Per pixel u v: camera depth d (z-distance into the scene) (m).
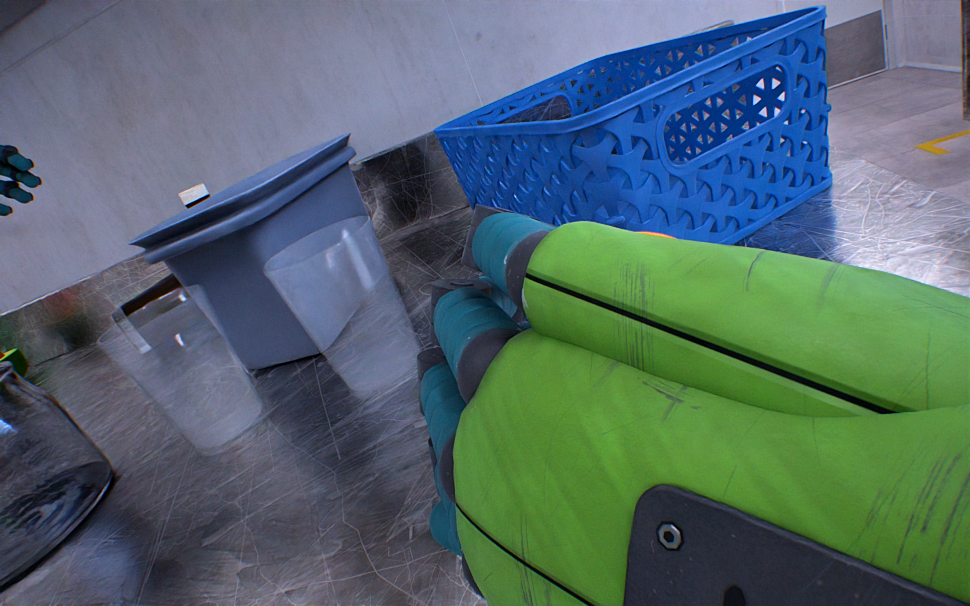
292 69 0.641
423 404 0.134
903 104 2.797
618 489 0.064
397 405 0.322
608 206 0.299
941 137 2.287
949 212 0.277
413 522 0.231
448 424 0.109
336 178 0.489
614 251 0.073
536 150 0.325
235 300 0.413
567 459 0.070
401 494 0.250
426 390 0.133
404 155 0.651
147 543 0.290
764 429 0.056
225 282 0.404
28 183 0.529
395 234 0.691
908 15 3.216
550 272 0.077
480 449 0.084
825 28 3.349
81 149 0.716
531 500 0.075
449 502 0.124
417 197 0.675
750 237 0.337
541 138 0.311
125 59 0.653
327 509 0.260
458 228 0.605
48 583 0.290
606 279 0.071
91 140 0.708
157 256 0.385
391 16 0.603
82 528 0.332
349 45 0.623
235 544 0.261
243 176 0.712
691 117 0.464
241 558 0.250
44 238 0.790
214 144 0.695
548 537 0.073
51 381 0.727
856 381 0.051
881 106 2.892
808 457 0.052
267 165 0.702
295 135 0.680
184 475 0.343
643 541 0.061
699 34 0.413
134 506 0.332
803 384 0.054
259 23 0.619
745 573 0.052
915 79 3.074
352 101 0.653
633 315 0.068
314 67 0.638
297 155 0.546
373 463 0.279
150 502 0.329
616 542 0.064
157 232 0.370
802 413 0.055
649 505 0.060
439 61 0.622
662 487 0.059
